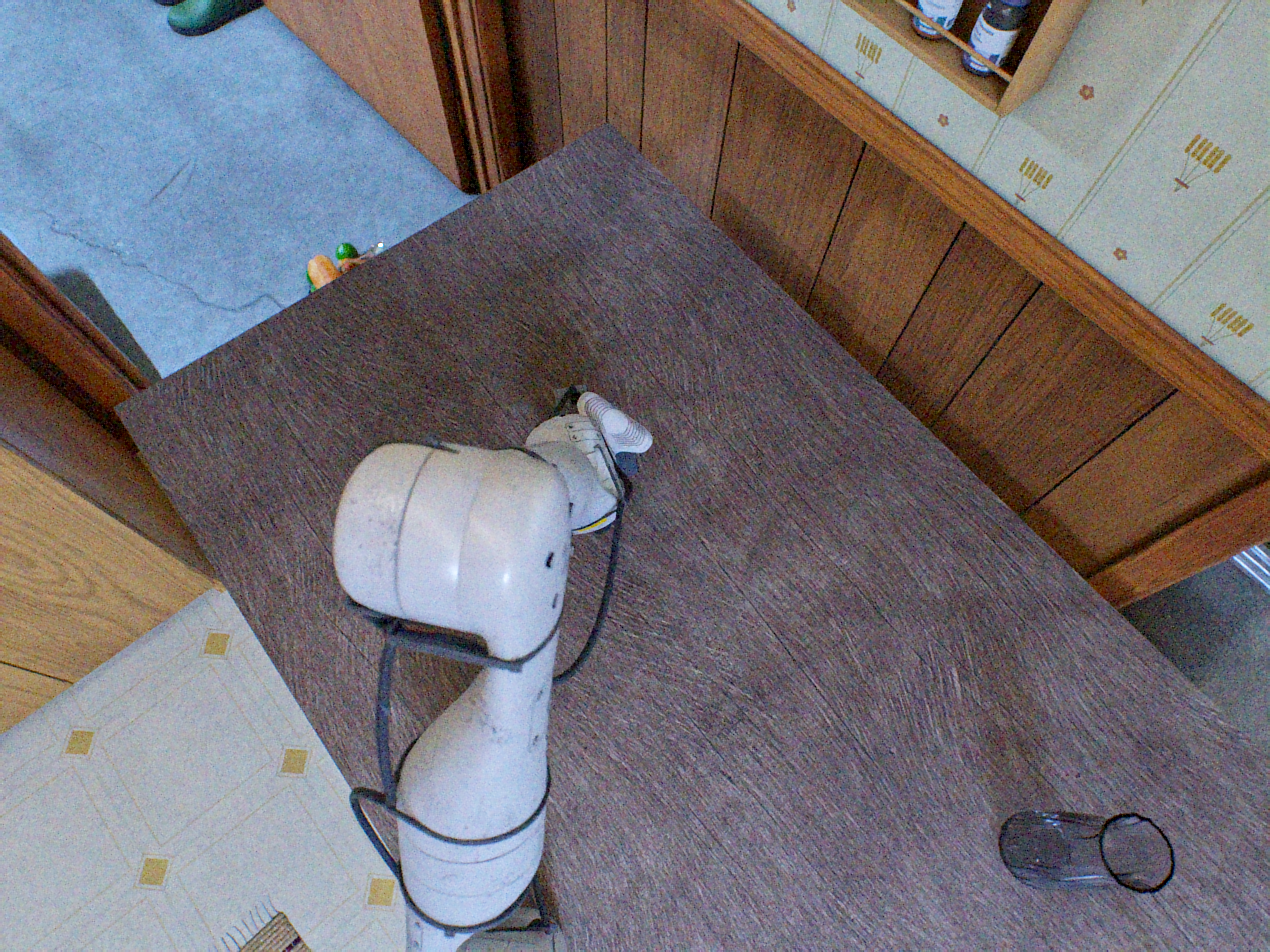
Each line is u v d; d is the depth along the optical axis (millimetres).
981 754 982
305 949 1512
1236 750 987
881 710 1001
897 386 1432
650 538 1084
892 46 1019
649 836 942
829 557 1077
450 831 471
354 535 387
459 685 1006
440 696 1001
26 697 1545
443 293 1232
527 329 1209
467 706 461
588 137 1357
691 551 1078
